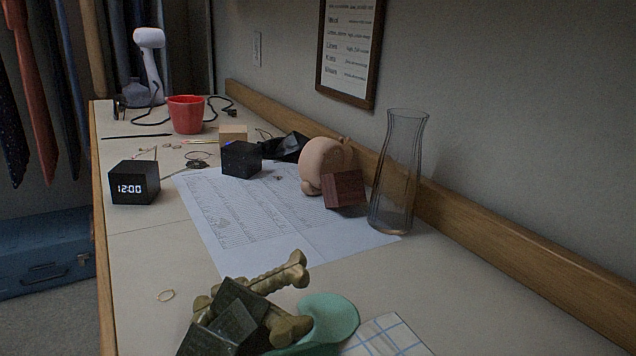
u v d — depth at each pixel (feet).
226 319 1.254
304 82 3.432
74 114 6.179
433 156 2.197
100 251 1.758
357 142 2.844
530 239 1.655
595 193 1.484
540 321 1.504
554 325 1.488
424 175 2.283
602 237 1.485
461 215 1.959
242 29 4.612
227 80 5.127
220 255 1.783
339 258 1.818
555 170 1.604
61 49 5.776
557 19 1.511
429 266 1.804
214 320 1.265
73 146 4.999
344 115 2.943
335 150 2.414
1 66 4.875
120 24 4.544
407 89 2.302
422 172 2.294
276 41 3.820
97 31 4.469
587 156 1.489
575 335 1.445
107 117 3.866
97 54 4.532
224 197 2.346
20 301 5.329
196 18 6.019
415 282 1.685
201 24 5.808
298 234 1.998
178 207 2.194
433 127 2.164
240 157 2.563
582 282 1.483
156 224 2.007
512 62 1.700
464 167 2.016
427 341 1.374
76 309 5.253
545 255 1.598
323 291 1.592
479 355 1.329
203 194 2.367
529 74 1.641
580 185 1.527
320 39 2.996
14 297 5.394
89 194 6.750
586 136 1.482
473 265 1.833
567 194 1.576
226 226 2.029
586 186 1.508
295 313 1.464
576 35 1.461
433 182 2.192
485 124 1.866
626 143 1.371
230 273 1.664
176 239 1.887
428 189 2.138
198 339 1.233
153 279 1.598
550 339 1.419
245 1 4.393
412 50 2.219
